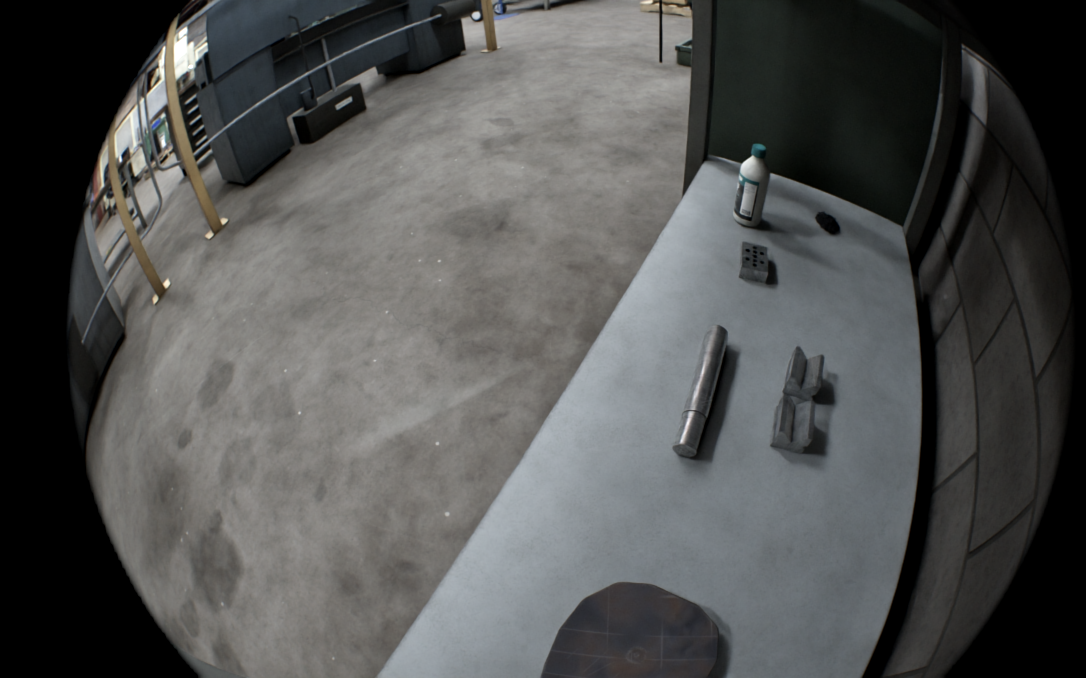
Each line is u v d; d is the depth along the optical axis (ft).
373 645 1.733
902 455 1.640
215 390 2.905
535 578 1.507
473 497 2.364
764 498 1.640
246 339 3.279
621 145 4.894
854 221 2.850
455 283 3.500
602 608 1.346
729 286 2.435
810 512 1.562
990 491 1.158
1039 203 0.883
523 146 5.013
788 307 2.310
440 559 2.117
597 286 3.376
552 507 1.701
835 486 1.617
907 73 2.072
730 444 1.822
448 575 1.513
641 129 5.194
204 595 1.655
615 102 5.882
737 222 2.825
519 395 2.797
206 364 3.110
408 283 3.547
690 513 1.640
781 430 1.695
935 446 2.101
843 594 1.280
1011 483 0.951
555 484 1.767
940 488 1.809
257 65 4.565
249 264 4.065
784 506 1.602
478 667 1.252
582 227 3.863
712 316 2.298
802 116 3.025
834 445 1.747
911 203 2.892
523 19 12.487
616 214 3.967
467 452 2.552
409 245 3.888
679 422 1.915
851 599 1.252
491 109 5.999
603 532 1.620
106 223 11.731
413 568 2.075
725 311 2.316
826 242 2.679
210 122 4.787
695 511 1.643
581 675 1.171
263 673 1.379
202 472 2.367
